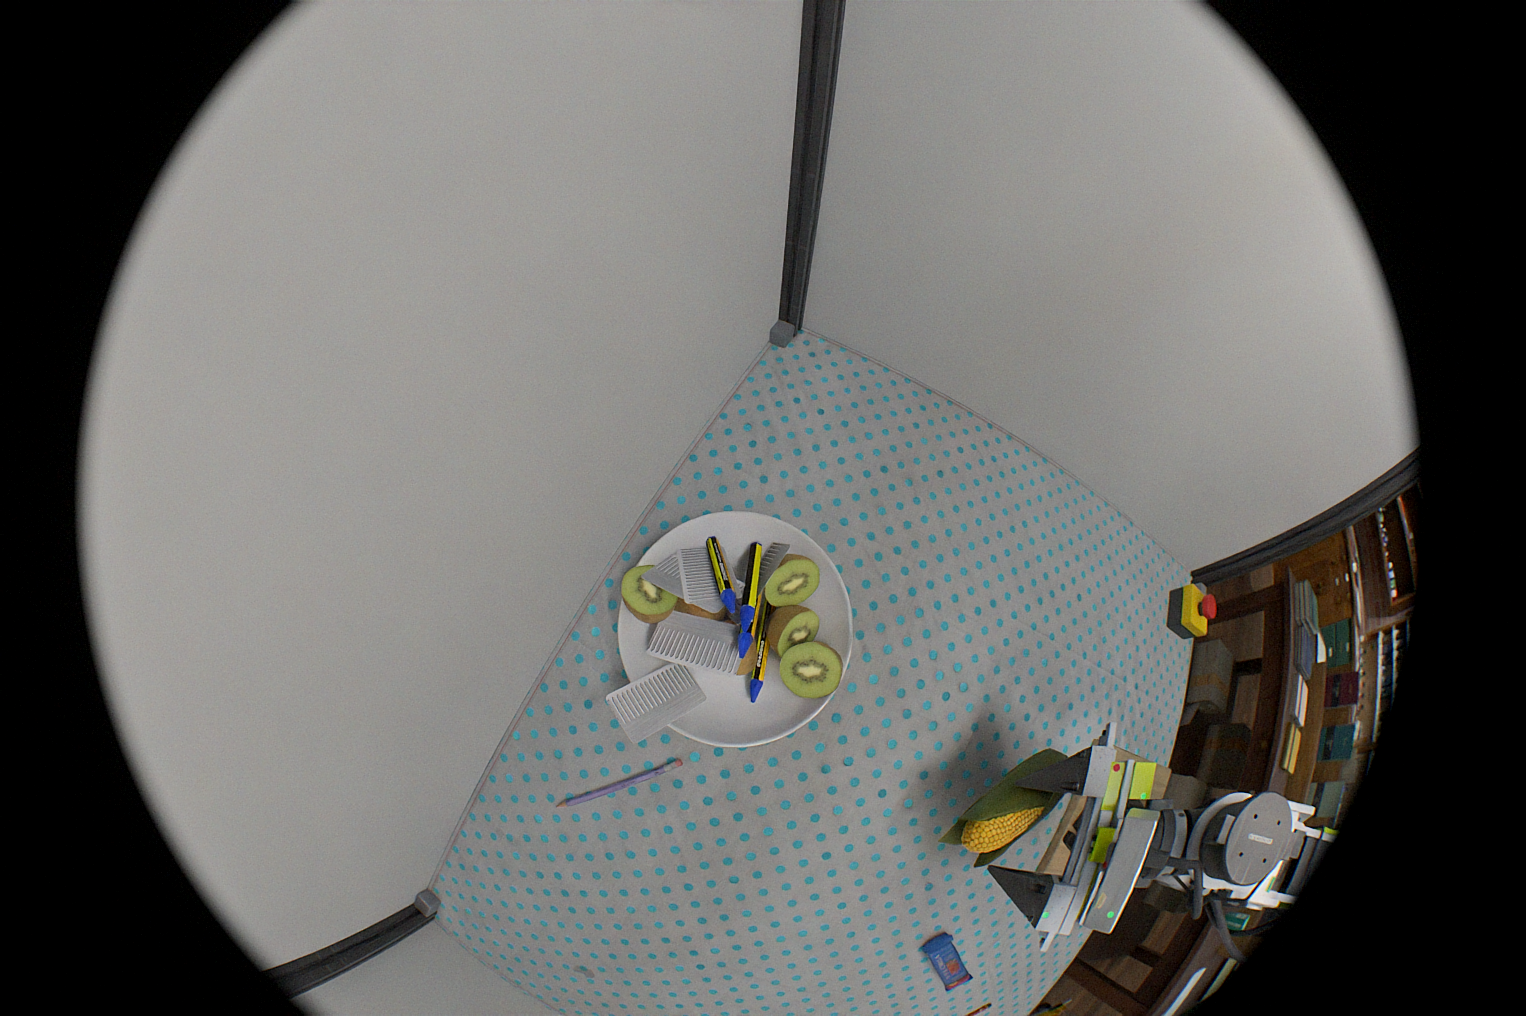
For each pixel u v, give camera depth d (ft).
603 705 1.159
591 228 0.569
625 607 1.159
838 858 0.947
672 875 0.918
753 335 1.566
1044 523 1.423
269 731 0.229
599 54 0.311
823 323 1.726
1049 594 1.299
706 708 1.118
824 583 1.239
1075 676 1.156
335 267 0.222
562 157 0.417
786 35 0.543
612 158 0.497
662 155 0.585
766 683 1.177
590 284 0.653
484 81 0.222
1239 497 0.810
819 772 1.081
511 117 0.297
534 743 1.086
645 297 0.829
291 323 0.200
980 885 0.840
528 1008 0.473
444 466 0.541
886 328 1.552
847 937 0.796
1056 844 0.834
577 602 1.256
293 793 0.250
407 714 0.602
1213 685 2.200
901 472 1.508
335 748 0.386
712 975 0.720
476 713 0.886
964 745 1.092
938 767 1.066
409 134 0.198
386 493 0.442
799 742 1.123
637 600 1.066
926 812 1.000
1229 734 1.838
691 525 1.266
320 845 0.279
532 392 0.668
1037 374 1.263
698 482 1.483
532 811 0.979
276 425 0.227
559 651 1.224
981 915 0.772
